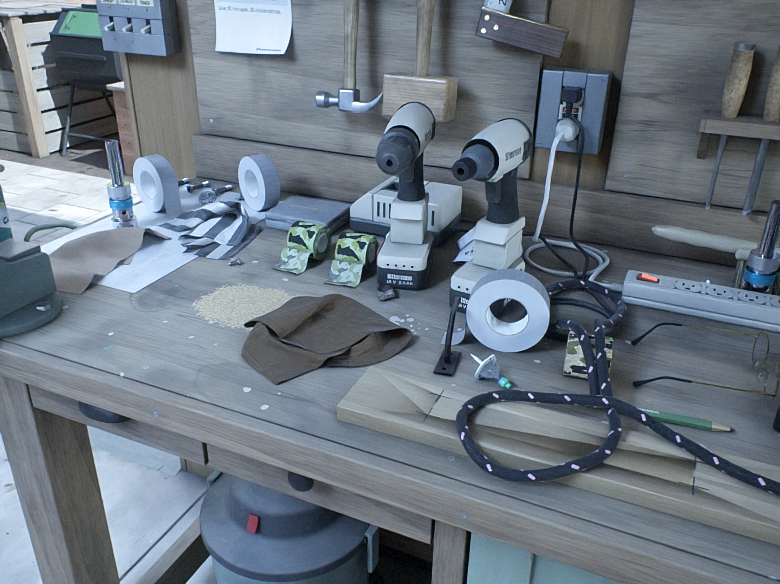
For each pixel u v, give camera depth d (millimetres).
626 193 1199
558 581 784
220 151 1480
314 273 1106
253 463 907
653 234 1177
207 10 1380
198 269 1114
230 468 931
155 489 1966
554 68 1131
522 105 1201
